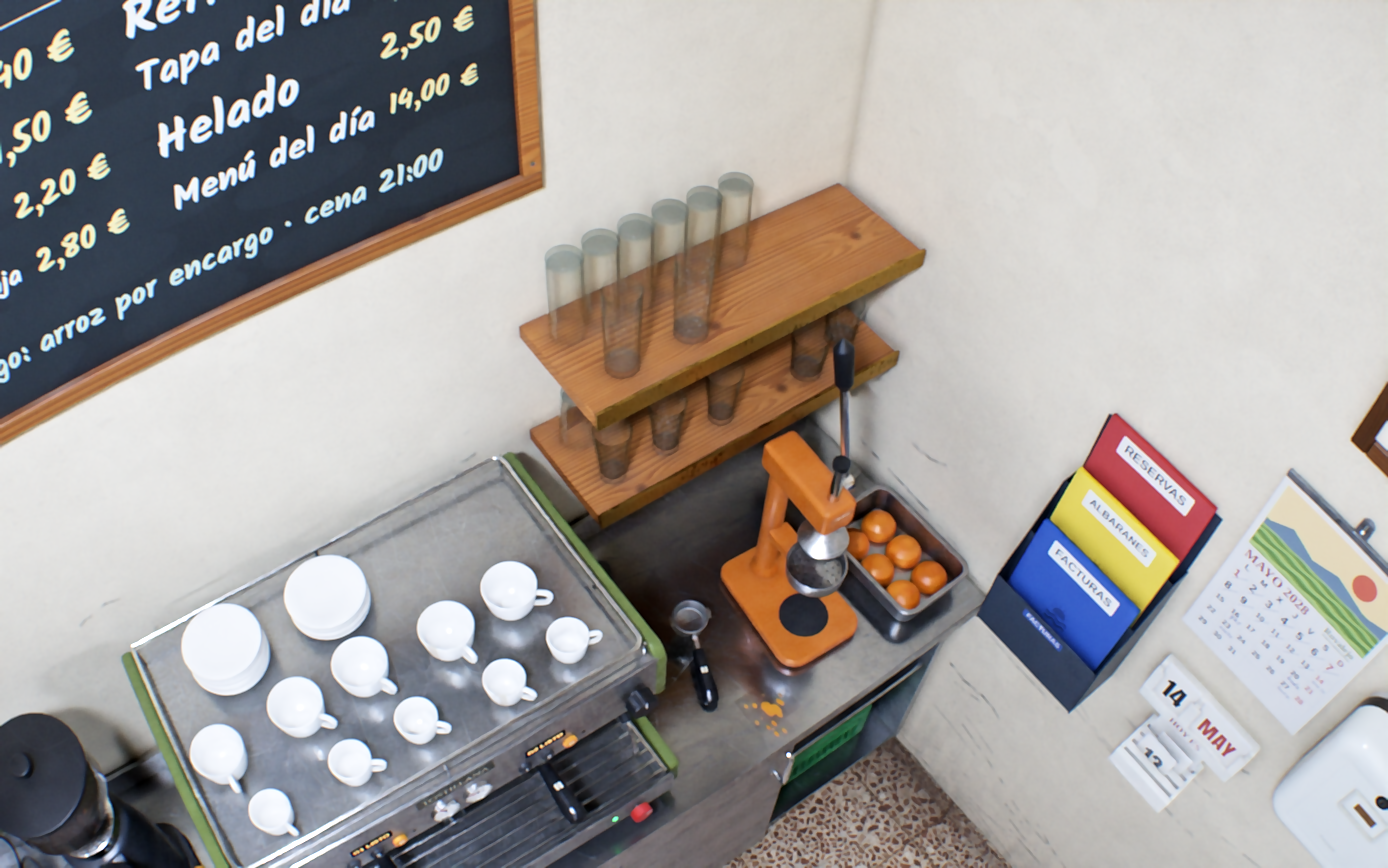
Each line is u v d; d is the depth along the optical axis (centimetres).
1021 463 196.9
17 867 172.0
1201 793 189.2
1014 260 175.1
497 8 129.7
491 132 143.3
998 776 253.2
